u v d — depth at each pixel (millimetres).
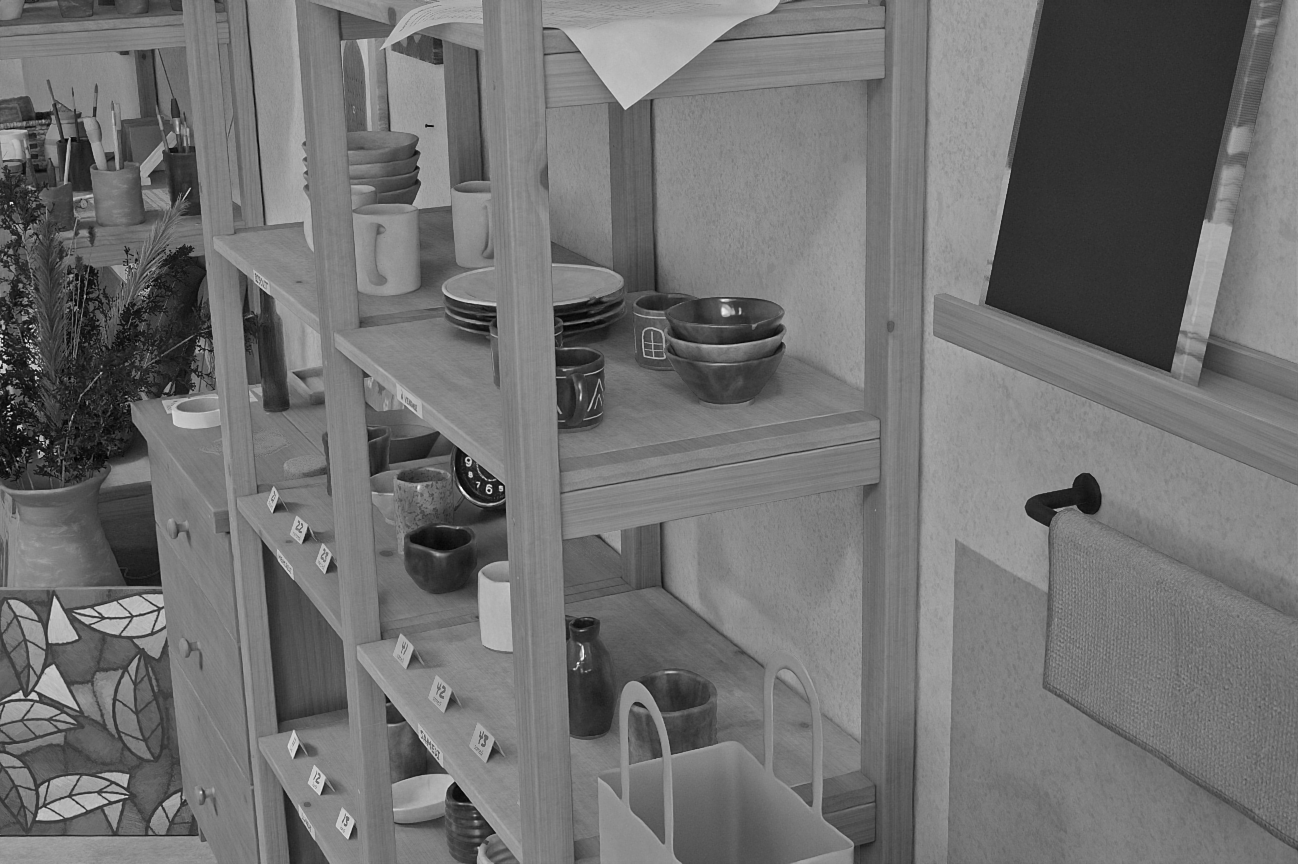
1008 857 1745
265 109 3805
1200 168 1313
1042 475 1612
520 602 1656
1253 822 1433
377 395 3179
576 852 1755
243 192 3900
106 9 3904
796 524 2024
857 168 1809
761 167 1980
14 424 3471
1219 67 1302
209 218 2573
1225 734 1332
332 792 2631
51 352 3359
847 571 1939
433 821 2550
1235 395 1321
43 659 3507
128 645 3498
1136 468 1497
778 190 1954
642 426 1750
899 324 1723
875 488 1784
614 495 1660
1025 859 1720
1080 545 1450
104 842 3527
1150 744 1410
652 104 2194
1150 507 1489
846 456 1749
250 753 2884
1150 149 1359
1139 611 1399
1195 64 1322
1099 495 1541
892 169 1680
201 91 2525
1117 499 1525
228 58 3850
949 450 1736
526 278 1563
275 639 2842
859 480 1762
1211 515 1426
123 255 3835
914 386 1747
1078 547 1453
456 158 2702
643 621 2245
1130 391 1333
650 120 2187
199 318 3460
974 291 1663
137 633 3494
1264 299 1342
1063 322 1435
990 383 1661
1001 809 1744
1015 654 1687
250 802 2916
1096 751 1599
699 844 1658
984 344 1486
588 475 1646
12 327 3772
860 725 1961
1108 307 1391
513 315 1570
